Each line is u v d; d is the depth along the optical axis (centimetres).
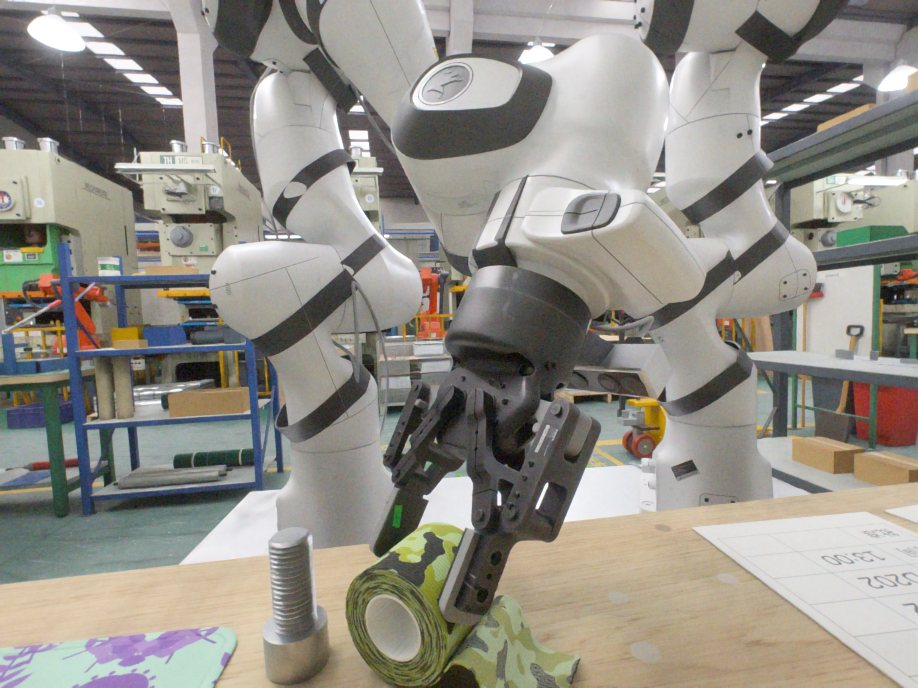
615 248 20.6
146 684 20.9
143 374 901.4
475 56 28.2
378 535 25.0
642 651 22.1
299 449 52.9
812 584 26.7
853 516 35.1
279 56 52.7
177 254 720.8
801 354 175.8
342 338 746.0
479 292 24.2
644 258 20.5
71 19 1107.3
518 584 28.0
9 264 687.8
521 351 22.3
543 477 18.5
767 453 174.6
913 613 23.9
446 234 36.1
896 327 875.2
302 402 51.8
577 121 25.6
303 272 49.0
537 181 24.7
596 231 20.2
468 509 68.1
